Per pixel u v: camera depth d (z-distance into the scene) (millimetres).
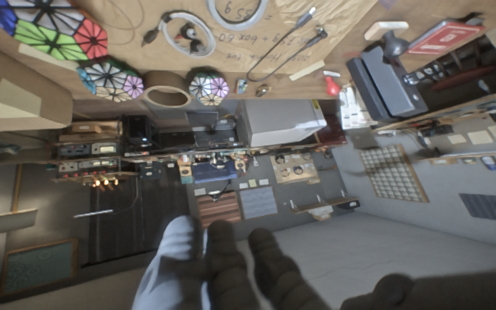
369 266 1348
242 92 391
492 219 1363
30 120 244
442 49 309
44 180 1885
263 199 2380
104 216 1858
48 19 137
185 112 1900
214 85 283
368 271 1291
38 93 241
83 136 1602
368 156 2307
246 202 2309
